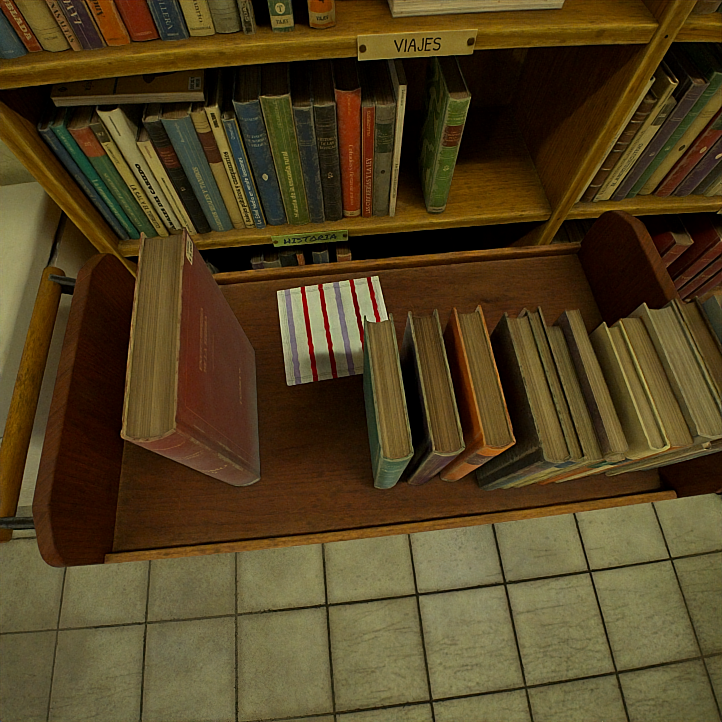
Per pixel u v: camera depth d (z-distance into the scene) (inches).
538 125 29.65
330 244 48.06
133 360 13.36
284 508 21.96
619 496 22.08
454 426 14.92
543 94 28.46
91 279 21.74
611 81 21.51
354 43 17.63
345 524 21.63
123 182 24.02
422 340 16.32
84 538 19.06
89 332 21.16
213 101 20.98
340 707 45.50
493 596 49.95
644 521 53.22
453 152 24.37
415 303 27.01
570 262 28.29
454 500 22.08
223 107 21.44
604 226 25.36
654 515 53.50
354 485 22.43
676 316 16.46
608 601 49.53
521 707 45.32
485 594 50.05
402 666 47.08
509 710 45.22
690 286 42.60
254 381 24.39
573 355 16.42
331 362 25.32
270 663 47.25
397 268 28.10
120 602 49.76
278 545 20.56
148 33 17.04
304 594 50.18
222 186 25.08
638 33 18.16
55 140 20.91
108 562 20.24
